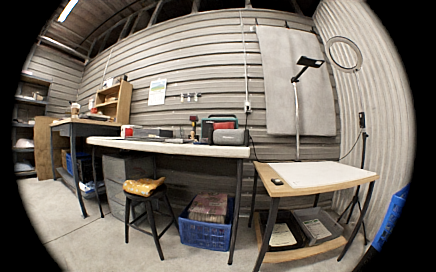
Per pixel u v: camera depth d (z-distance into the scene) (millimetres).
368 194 284
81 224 519
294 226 617
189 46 1237
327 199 932
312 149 986
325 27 773
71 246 262
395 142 242
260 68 1087
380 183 341
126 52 1438
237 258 572
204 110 1202
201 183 1175
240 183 542
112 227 671
